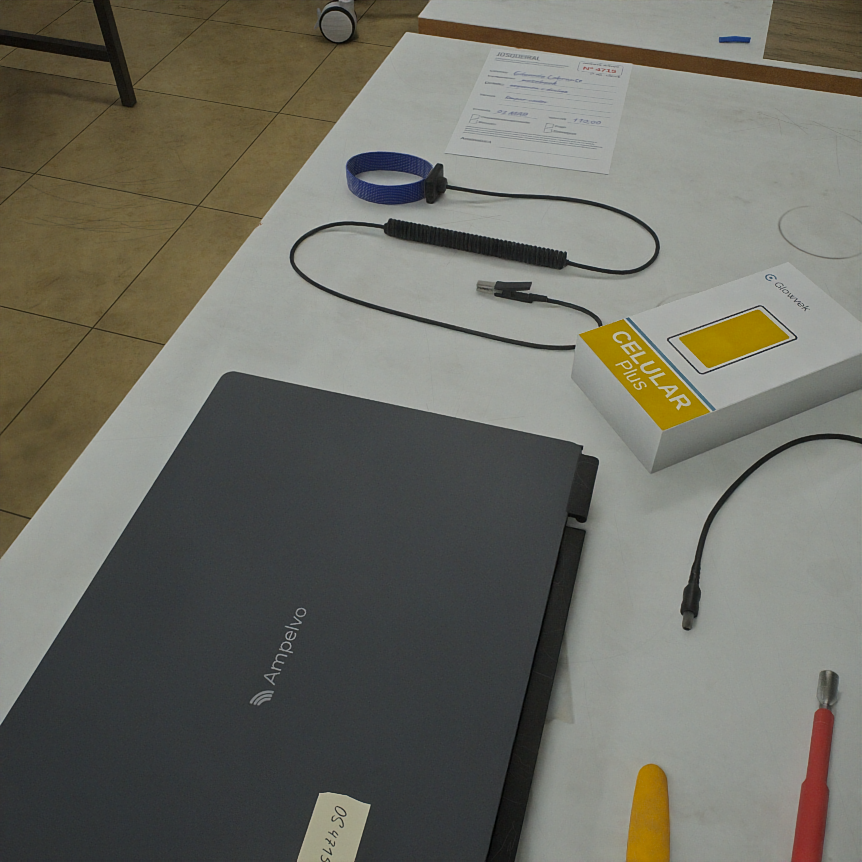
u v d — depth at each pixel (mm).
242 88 2478
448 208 751
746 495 548
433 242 710
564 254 685
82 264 1961
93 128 2342
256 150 2265
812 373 562
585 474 527
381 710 431
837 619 491
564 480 524
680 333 586
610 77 898
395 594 474
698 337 583
